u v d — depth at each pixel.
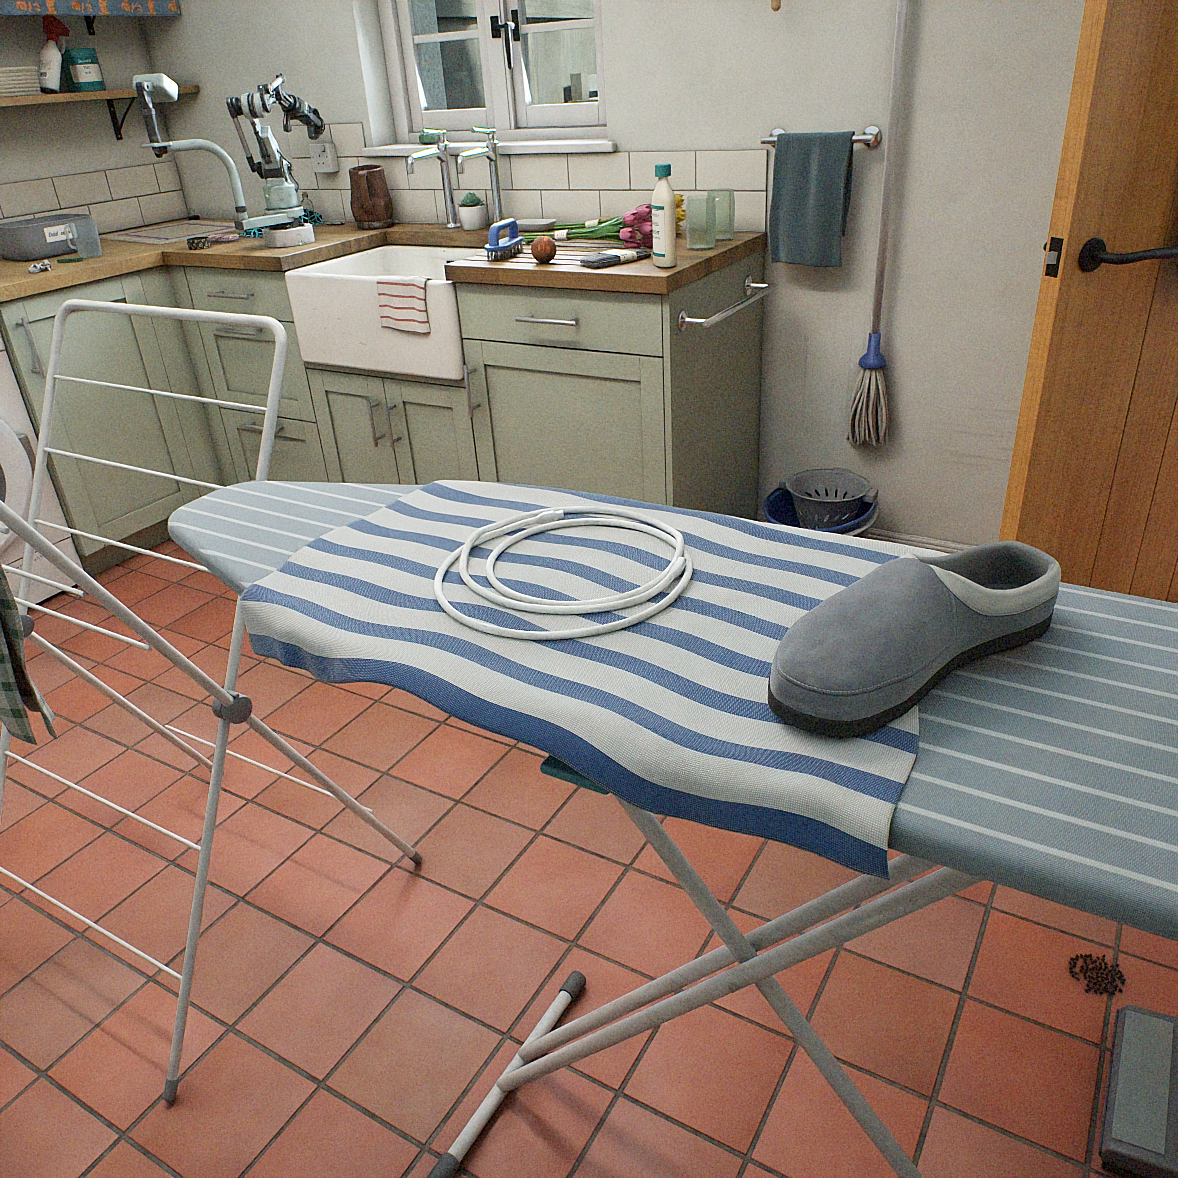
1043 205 2.160
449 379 2.504
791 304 2.562
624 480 2.399
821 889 1.693
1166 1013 1.436
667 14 2.390
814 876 1.721
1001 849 0.574
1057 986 1.490
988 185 2.198
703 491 2.498
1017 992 1.485
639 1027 1.114
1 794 1.612
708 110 2.445
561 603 0.854
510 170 2.804
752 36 2.312
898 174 2.285
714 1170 1.274
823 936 0.893
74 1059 1.477
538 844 1.834
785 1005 1.013
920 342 2.435
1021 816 0.597
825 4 2.202
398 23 2.931
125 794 2.036
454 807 1.943
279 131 3.187
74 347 2.718
